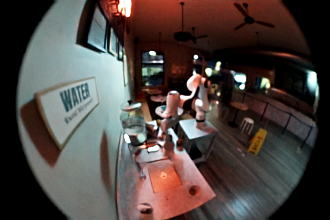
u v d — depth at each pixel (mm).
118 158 472
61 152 87
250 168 946
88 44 210
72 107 156
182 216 496
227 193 688
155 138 834
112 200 194
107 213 101
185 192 352
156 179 468
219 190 784
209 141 1902
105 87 499
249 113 3205
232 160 1274
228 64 6796
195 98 637
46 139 50
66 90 130
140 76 4837
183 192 353
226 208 453
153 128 800
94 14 161
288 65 1553
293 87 1559
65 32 76
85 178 132
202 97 981
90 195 103
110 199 186
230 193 668
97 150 283
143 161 573
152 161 585
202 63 5624
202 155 1386
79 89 194
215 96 5836
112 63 639
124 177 417
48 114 64
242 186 691
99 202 115
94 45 251
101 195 153
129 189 344
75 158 133
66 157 98
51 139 62
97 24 223
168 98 591
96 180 182
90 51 263
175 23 2271
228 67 6918
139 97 3408
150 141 791
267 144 1303
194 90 666
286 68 1832
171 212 231
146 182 413
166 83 5532
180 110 1858
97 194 137
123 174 423
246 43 2419
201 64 5640
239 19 1173
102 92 448
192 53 5339
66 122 123
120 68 982
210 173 1124
